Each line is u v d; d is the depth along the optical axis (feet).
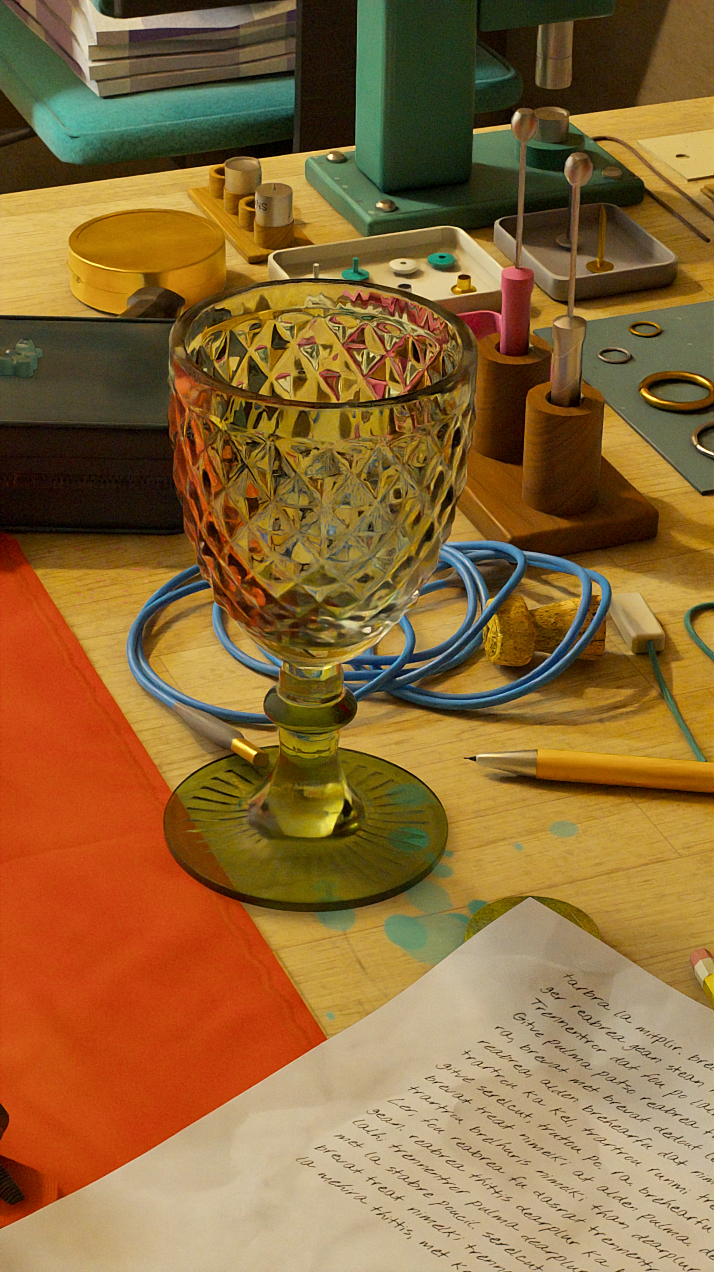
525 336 3.609
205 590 3.461
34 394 3.560
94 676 3.293
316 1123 2.651
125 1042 2.747
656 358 3.988
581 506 3.546
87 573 3.491
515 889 2.968
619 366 3.965
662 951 2.884
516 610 3.283
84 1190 2.563
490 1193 2.579
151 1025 2.769
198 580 3.481
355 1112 2.664
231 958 2.858
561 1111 2.674
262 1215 2.548
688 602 3.453
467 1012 2.783
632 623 3.359
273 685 3.287
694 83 10.786
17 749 3.163
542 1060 2.734
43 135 8.736
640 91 11.200
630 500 3.579
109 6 8.335
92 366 3.631
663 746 3.193
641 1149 2.630
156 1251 2.508
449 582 3.448
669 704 3.253
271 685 3.287
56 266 4.231
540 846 3.032
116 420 3.515
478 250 4.210
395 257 4.254
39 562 3.512
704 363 3.977
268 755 3.102
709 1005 2.814
